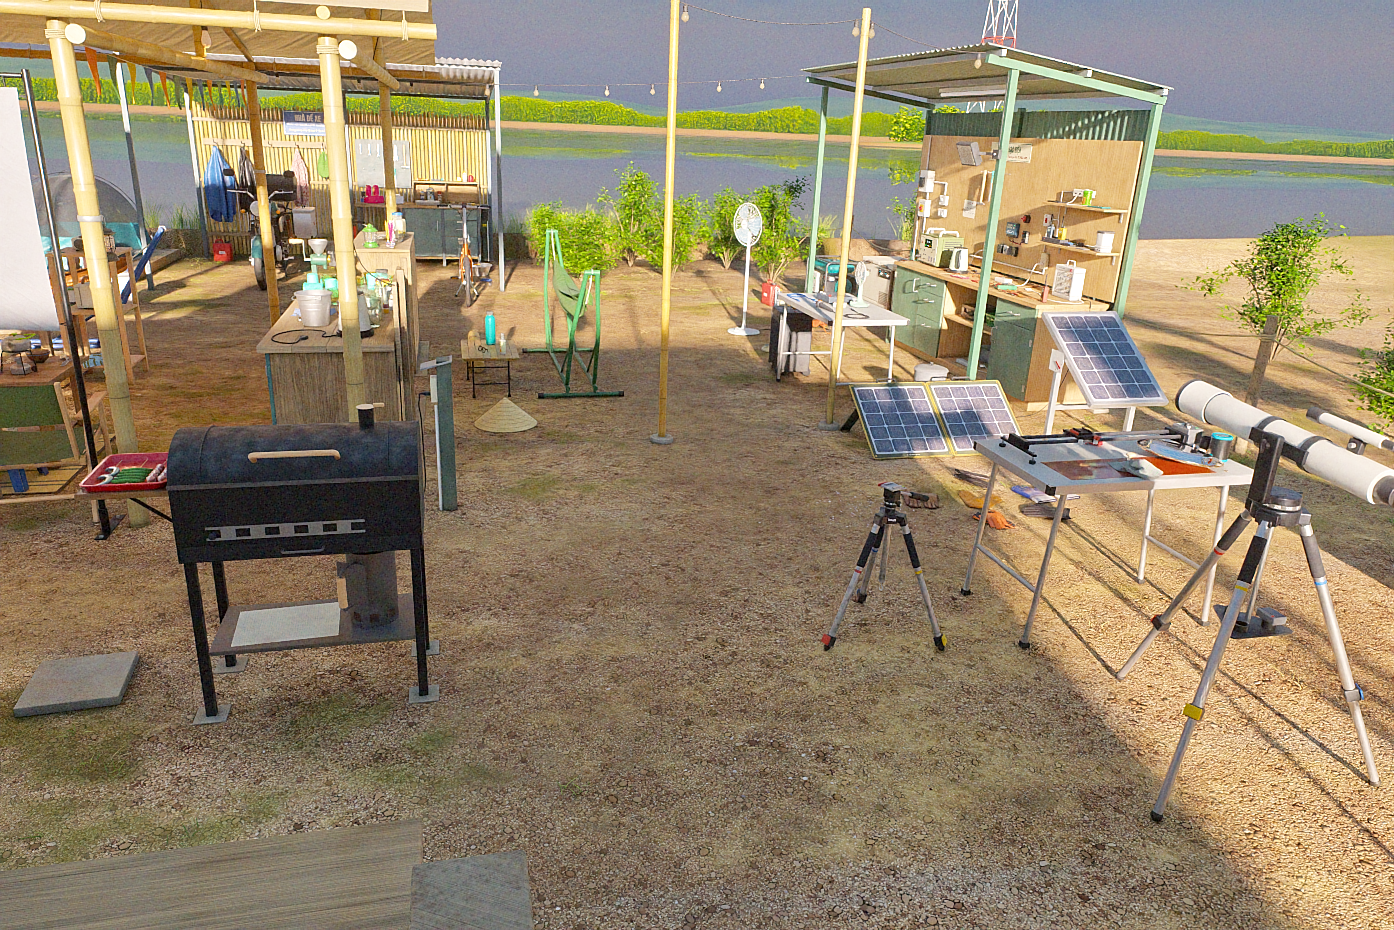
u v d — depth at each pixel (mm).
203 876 596
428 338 9033
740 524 5042
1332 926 2568
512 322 9921
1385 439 2621
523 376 7816
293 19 4092
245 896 582
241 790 2908
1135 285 14558
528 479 5554
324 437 3126
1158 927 2540
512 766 3069
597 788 2983
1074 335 6361
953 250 8600
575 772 3053
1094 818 2943
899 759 3184
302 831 2752
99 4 3911
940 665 3766
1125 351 6354
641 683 3558
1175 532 5180
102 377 7275
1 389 4364
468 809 2868
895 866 2715
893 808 2950
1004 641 3969
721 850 2747
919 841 2815
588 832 2796
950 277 8353
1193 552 4931
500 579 4323
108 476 3031
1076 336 6358
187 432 3079
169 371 7520
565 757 3123
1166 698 3605
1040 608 4265
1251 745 3340
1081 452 4054
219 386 7167
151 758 3034
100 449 5735
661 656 3746
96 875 593
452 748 3144
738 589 4323
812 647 3859
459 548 4619
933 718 3418
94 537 4571
